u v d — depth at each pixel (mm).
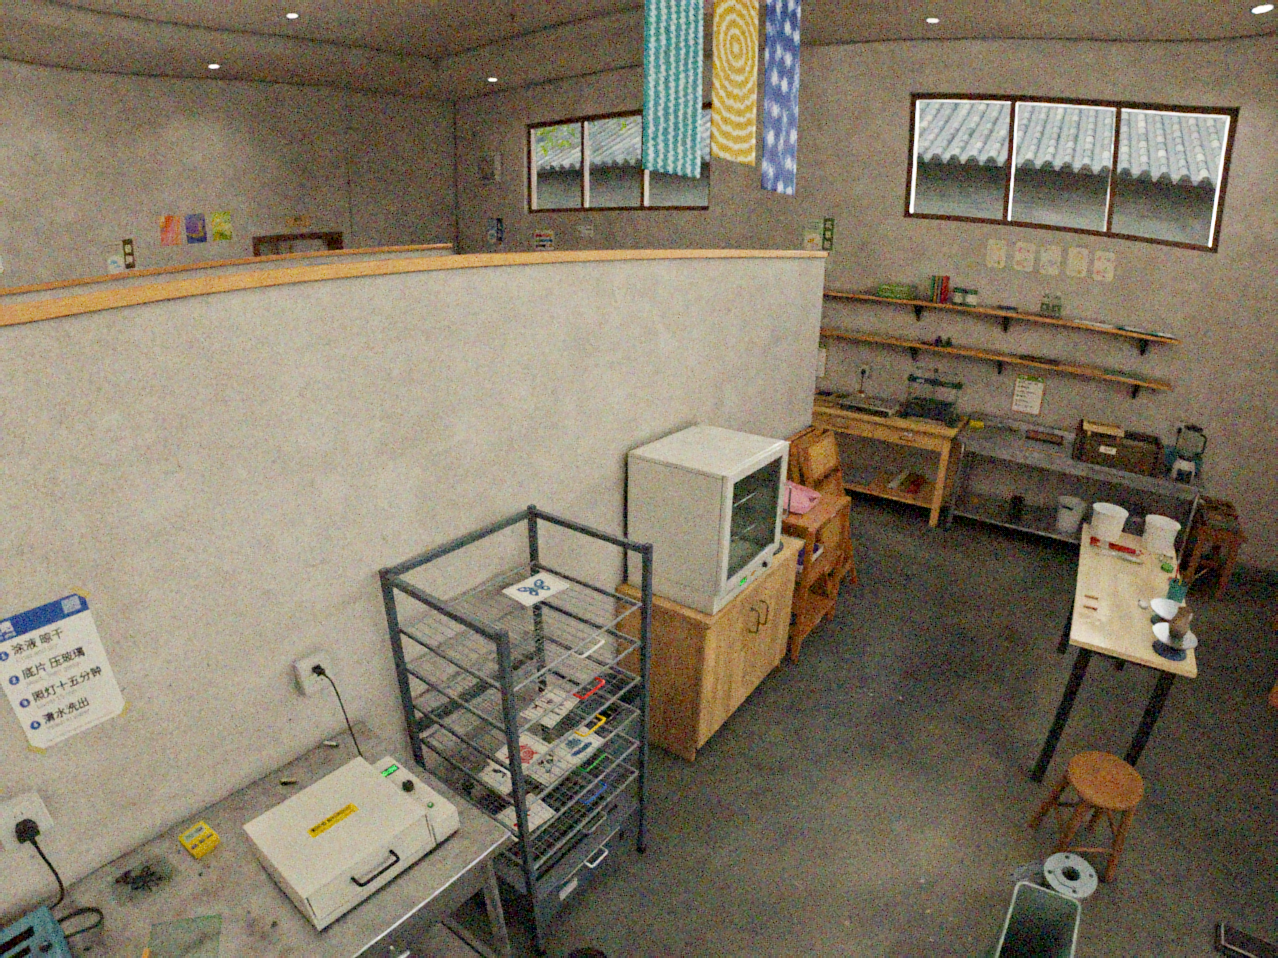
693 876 2153
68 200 4406
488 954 1676
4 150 3944
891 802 2454
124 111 4561
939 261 4918
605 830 2038
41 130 4100
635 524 2557
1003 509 4853
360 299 1485
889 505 5392
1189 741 2589
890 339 5165
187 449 1223
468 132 7400
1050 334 4577
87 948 982
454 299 1711
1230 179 3505
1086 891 1664
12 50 3644
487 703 2169
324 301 1410
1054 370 4631
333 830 1232
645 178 6324
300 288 1354
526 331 1954
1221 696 2865
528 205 7264
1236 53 3268
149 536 1186
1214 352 3883
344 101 6267
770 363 3384
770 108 2947
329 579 1579
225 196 5557
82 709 1101
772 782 2585
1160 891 1878
